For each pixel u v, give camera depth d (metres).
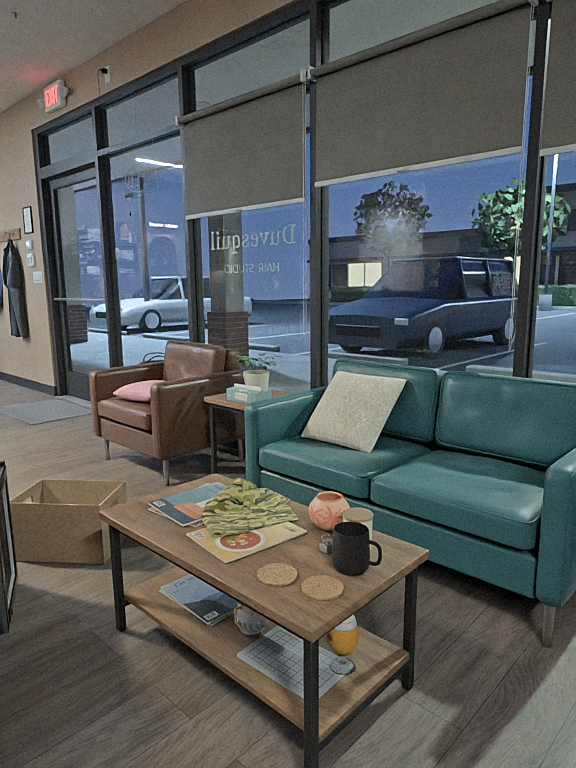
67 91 4.569
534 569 1.653
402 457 2.235
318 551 1.456
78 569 2.197
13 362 6.358
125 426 3.261
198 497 1.802
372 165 2.691
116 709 1.469
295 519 1.644
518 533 1.639
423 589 2.027
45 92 4.792
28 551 2.255
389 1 3.781
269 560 1.412
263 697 1.345
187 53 3.520
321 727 1.245
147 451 3.118
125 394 3.248
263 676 1.409
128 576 2.140
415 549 1.462
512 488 1.834
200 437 3.178
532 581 1.662
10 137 5.541
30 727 1.412
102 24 3.751
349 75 2.716
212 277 7.628
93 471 3.355
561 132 2.097
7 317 6.289
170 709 1.467
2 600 1.742
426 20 4.062
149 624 1.835
